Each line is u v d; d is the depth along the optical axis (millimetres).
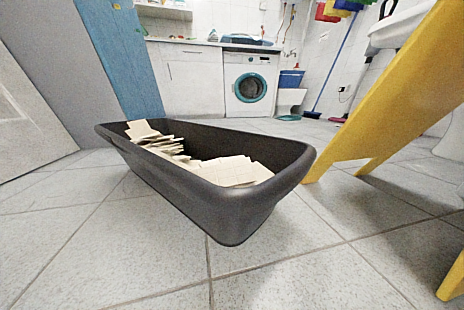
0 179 438
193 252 251
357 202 371
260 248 258
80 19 504
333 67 1509
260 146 323
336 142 312
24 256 245
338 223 309
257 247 260
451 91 267
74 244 265
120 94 653
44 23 491
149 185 426
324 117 1816
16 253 250
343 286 206
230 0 1553
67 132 671
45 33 504
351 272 223
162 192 344
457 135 591
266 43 1518
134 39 940
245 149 354
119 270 225
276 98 1905
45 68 551
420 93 253
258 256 245
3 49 485
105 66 588
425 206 357
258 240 272
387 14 1117
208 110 1648
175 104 1533
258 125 1372
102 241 270
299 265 232
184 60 1342
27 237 278
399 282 211
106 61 581
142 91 935
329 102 1716
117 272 223
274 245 263
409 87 237
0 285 207
